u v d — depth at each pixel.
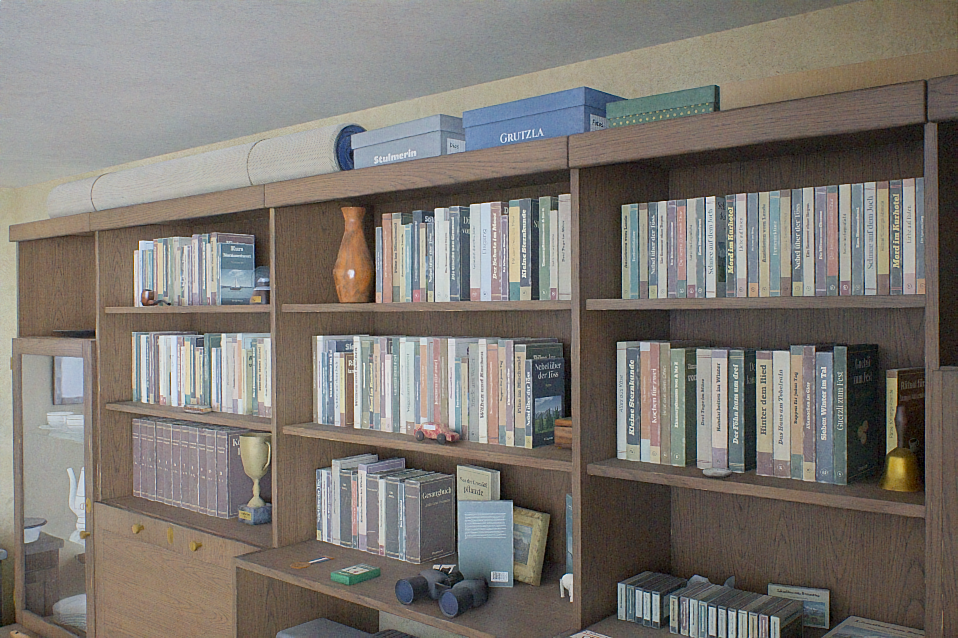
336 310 2.105
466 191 2.207
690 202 1.633
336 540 2.259
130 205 2.640
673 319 1.885
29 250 3.224
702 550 1.846
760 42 1.767
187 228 3.047
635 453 1.683
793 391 1.490
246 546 2.278
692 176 1.854
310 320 2.309
